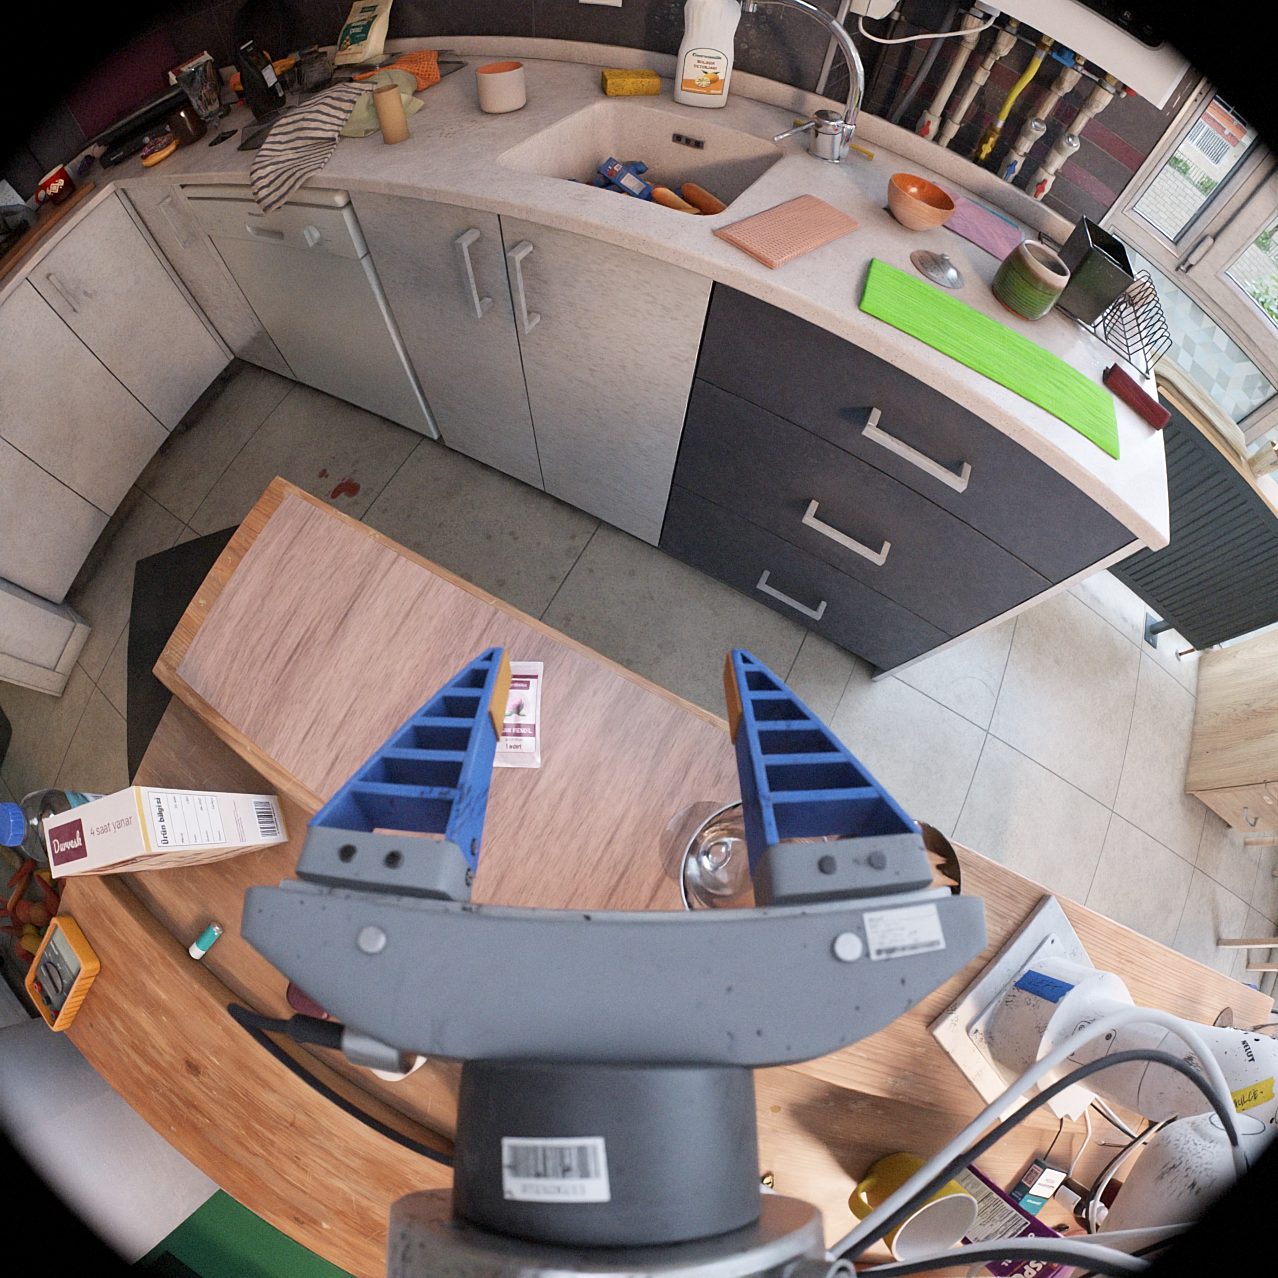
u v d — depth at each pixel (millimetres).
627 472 1060
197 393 1356
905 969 87
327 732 418
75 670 1192
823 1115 382
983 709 1336
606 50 664
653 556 1390
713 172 710
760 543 1053
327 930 90
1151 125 426
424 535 1371
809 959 90
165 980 340
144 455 1270
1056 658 1394
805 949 91
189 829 292
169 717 441
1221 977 381
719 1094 69
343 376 1222
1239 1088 125
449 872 108
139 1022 321
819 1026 80
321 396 1483
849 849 112
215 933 379
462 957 89
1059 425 493
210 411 1459
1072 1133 362
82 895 348
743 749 143
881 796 123
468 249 666
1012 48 472
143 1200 339
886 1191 310
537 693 435
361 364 1123
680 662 1322
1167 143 435
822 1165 365
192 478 1387
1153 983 384
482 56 724
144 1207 332
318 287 884
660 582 1373
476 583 1344
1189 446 847
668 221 532
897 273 527
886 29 550
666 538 1234
